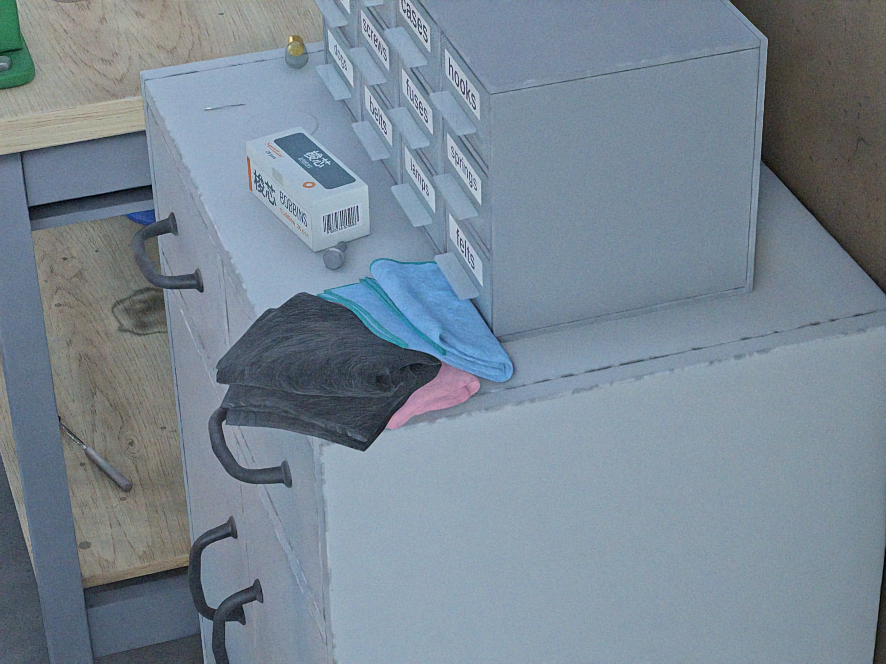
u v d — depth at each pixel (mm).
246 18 2203
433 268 1702
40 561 2377
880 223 1690
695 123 1601
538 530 1655
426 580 1646
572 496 1648
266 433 1750
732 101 1601
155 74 2020
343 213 1755
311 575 1680
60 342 2849
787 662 1813
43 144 2070
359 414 1547
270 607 1899
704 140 1611
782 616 1784
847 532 1757
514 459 1612
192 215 1893
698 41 1581
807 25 1745
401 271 1687
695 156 1616
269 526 1822
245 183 1853
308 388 1558
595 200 1609
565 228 1613
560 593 1695
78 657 2461
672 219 1639
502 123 1550
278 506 1762
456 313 1646
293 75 2012
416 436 1573
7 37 2112
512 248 1608
